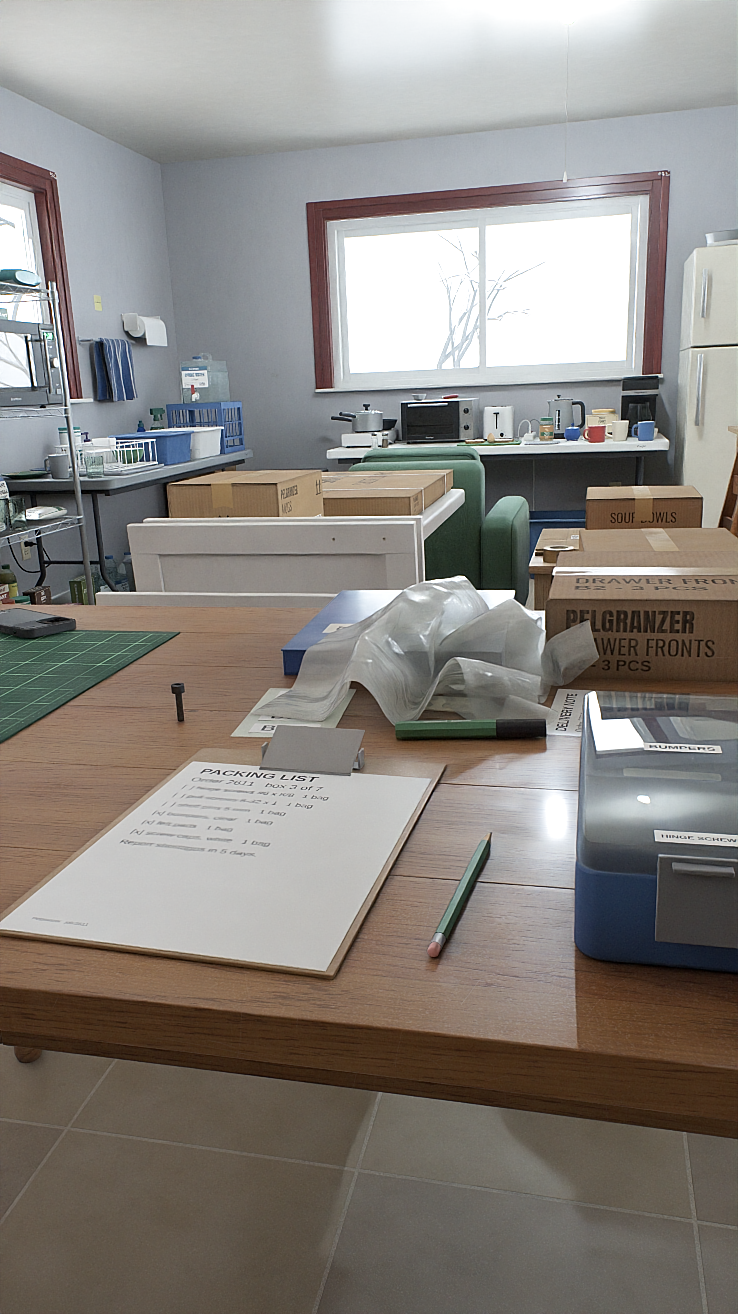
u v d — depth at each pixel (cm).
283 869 65.9
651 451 505.6
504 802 75.8
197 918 60.3
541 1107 62.1
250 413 625.3
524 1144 142.7
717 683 102.6
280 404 619.3
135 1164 142.1
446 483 304.4
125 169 552.9
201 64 419.6
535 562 356.3
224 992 53.3
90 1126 149.9
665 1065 46.8
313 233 584.5
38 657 123.2
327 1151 142.9
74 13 359.6
